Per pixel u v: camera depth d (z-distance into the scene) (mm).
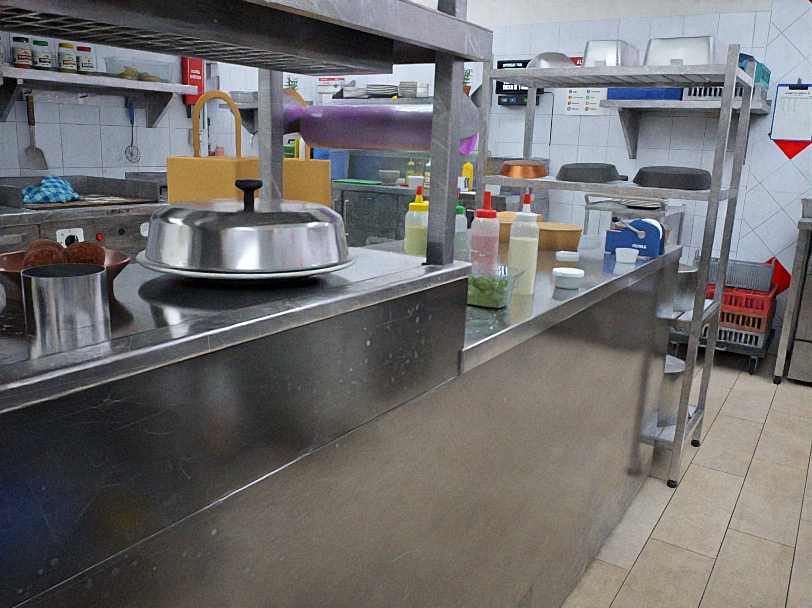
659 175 2278
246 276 711
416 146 1008
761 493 2377
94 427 498
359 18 651
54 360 480
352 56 811
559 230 1945
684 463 2594
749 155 3974
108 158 3266
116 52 3205
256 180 808
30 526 467
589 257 1876
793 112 3794
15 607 467
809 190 3831
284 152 5388
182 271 716
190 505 591
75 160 3126
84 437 492
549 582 1570
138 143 3390
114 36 666
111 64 3194
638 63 2513
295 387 685
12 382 437
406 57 955
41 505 472
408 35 723
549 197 4725
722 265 2565
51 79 2736
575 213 4641
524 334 1164
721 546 2044
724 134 2100
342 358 744
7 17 553
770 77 3838
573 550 1702
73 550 499
